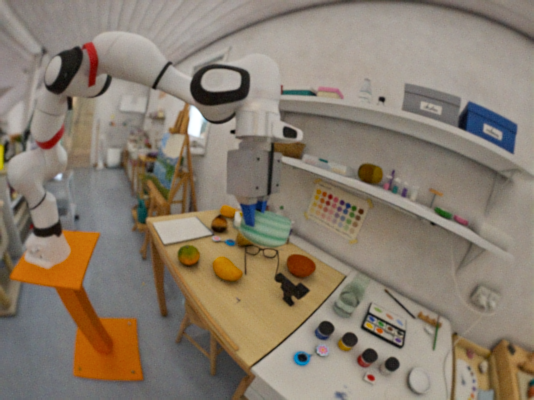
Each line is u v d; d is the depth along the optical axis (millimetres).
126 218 1963
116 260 1303
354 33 674
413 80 550
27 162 215
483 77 302
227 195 1483
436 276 554
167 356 753
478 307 375
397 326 457
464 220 408
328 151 890
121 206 2179
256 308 506
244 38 1234
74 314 429
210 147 1620
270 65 299
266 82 301
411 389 227
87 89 264
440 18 333
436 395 173
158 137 2835
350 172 824
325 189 918
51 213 336
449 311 482
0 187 404
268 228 381
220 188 1545
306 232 1016
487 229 311
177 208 1937
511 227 300
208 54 1634
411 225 644
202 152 1650
